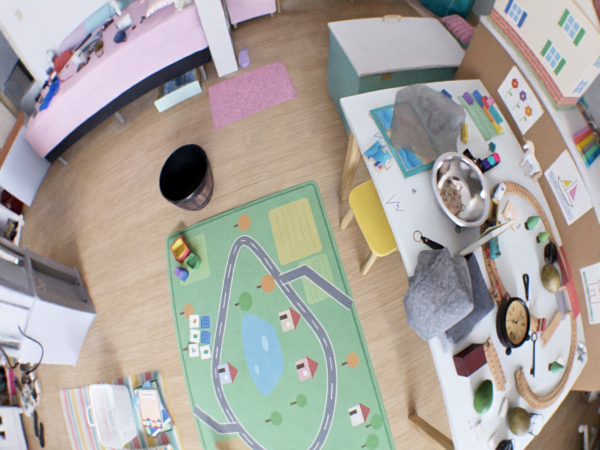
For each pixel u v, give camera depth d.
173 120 1.520
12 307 0.513
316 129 1.450
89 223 1.297
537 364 0.499
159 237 1.258
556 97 0.514
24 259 0.708
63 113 1.100
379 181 0.683
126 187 1.368
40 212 1.349
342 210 1.289
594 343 0.446
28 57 0.942
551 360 0.495
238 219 1.277
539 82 0.568
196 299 1.152
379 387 1.026
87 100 1.174
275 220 1.272
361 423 0.973
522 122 0.705
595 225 0.446
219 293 1.162
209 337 1.095
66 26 1.085
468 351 0.503
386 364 1.057
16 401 0.776
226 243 1.239
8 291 0.478
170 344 1.084
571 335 0.508
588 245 0.487
